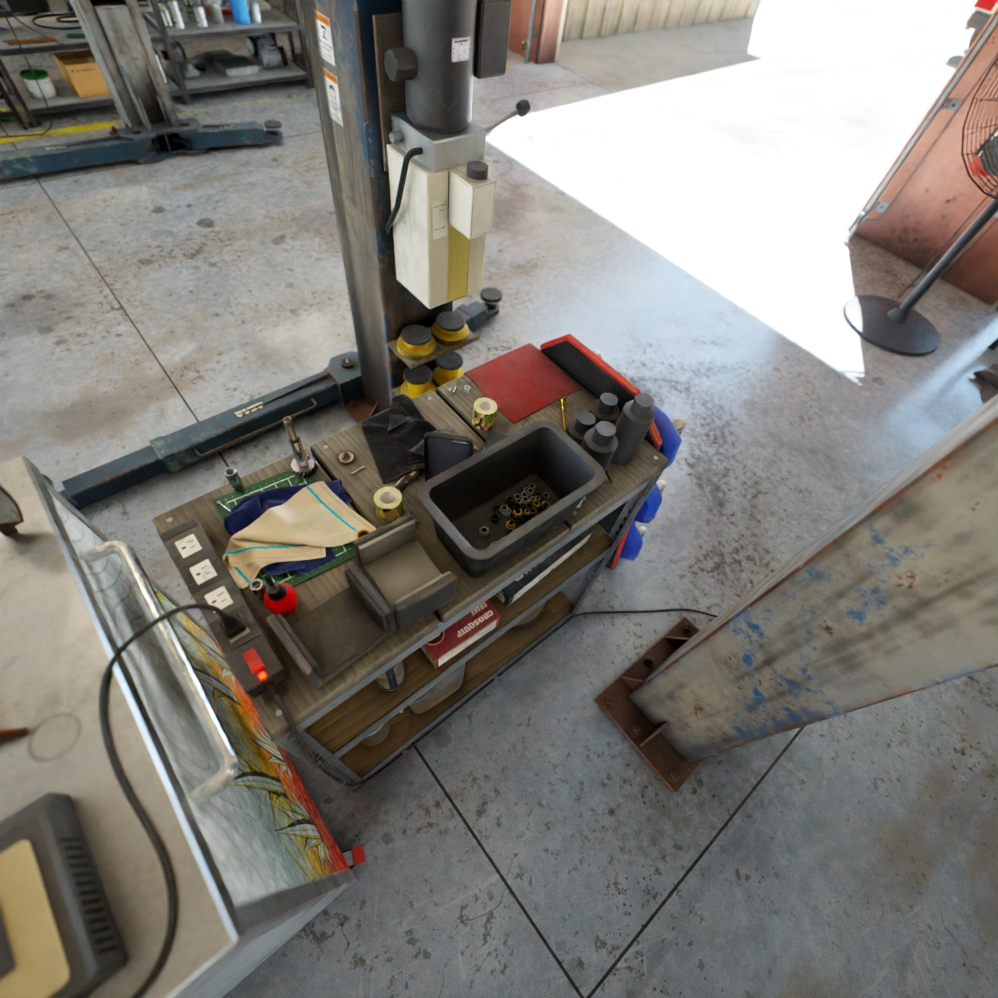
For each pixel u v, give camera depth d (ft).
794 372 9.431
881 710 6.012
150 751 1.881
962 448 2.106
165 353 8.005
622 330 9.588
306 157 12.031
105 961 1.465
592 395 3.965
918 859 5.182
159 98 10.881
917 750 5.795
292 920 2.739
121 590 2.776
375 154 4.466
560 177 12.853
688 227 12.104
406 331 5.943
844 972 4.613
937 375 9.853
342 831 4.801
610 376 3.636
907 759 5.728
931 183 11.339
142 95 10.728
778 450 8.248
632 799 5.211
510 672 5.799
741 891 4.871
